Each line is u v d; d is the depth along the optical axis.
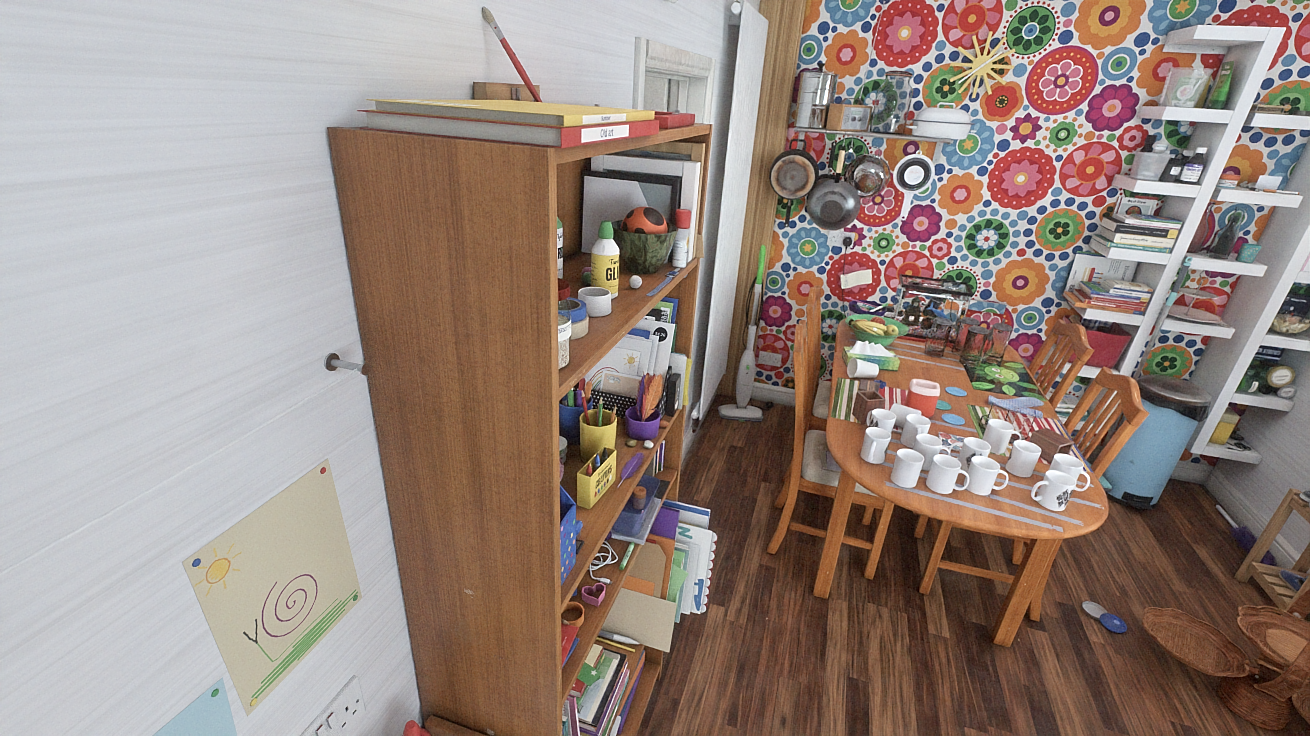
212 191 0.589
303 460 0.760
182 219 0.567
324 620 0.847
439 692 1.095
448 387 0.797
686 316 1.501
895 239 3.395
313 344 0.741
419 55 0.826
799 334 2.366
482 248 0.697
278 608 0.763
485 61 0.971
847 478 2.205
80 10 0.466
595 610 1.224
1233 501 3.150
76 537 0.530
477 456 0.831
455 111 0.675
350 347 0.802
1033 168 3.065
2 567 0.483
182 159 0.557
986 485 1.876
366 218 0.729
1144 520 3.065
